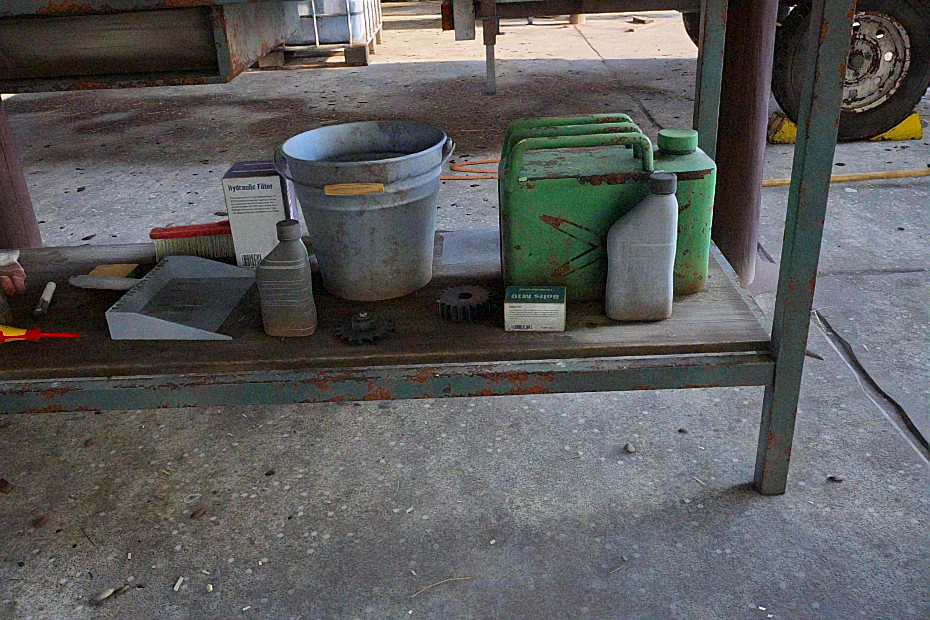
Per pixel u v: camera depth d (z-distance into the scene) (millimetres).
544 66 4862
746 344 1267
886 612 1114
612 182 1321
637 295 1320
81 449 1550
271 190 1518
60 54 1169
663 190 1253
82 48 1165
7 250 1774
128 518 1364
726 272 1541
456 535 1291
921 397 1573
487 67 3184
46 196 3006
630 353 1275
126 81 1141
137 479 1458
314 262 1631
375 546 1277
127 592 1214
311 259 1646
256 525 1334
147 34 1157
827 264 2143
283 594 1196
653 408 1583
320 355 1289
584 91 4179
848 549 1223
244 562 1259
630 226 1277
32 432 1609
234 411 1643
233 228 1549
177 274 1583
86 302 1511
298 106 4181
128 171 3253
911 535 1243
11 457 1537
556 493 1370
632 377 1253
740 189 1944
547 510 1333
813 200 1126
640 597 1159
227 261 1658
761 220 2449
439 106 4024
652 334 1300
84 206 2878
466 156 3208
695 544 1248
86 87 1144
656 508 1325
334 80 4779
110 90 4837
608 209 1340
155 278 1520
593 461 1443
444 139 1416
